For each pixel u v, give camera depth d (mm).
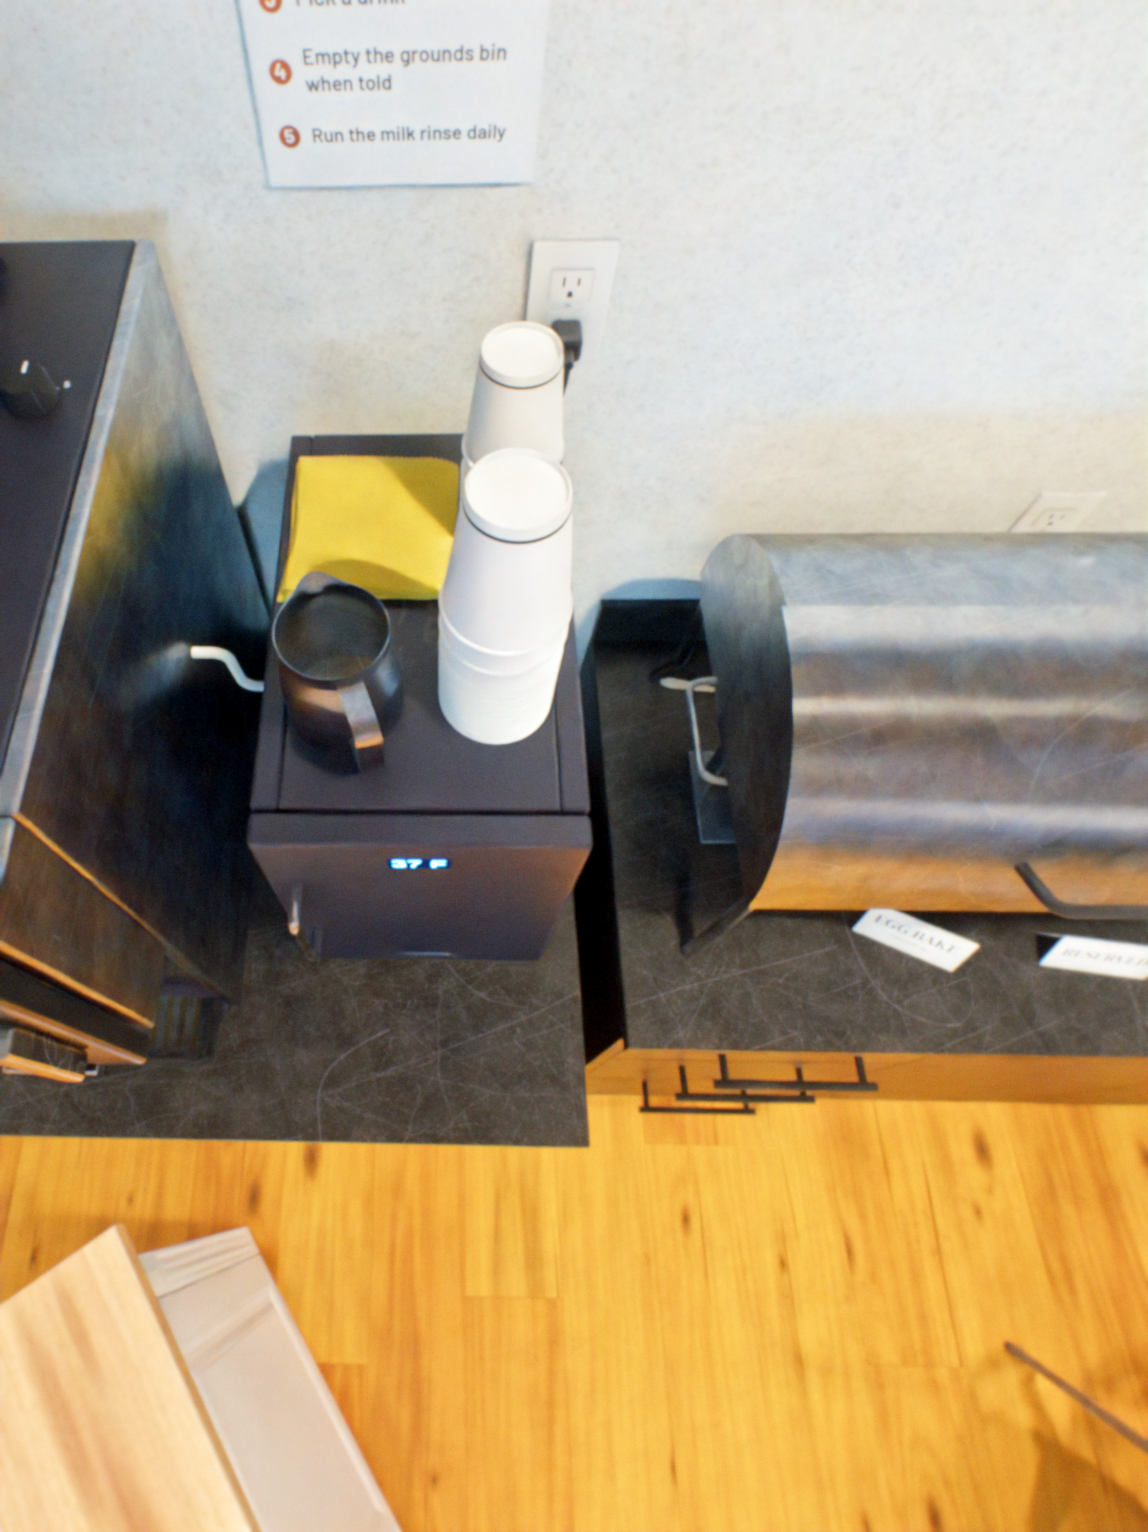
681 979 998
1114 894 760
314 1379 1441
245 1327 1255
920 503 975
